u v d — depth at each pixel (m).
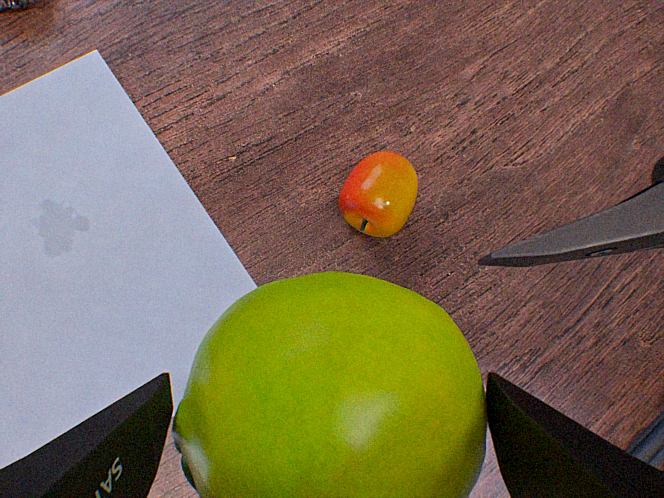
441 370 0.104
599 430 0.456
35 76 0.441
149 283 0.421
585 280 0.483
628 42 0.547
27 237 0.414
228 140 0.456
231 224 0.442
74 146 0.434
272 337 0.102
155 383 0.115
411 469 0.097
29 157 0.426
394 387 0.097
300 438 0.093
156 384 0.115
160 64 0.461
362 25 0.501
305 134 0.469
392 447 0.095
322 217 0.455
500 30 0.524
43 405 0.391
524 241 0.132
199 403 0.106
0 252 0.408
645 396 0.469
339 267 0.449
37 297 0.406
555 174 0.501
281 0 0.492
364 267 0.452
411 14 0.512
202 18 0.476
